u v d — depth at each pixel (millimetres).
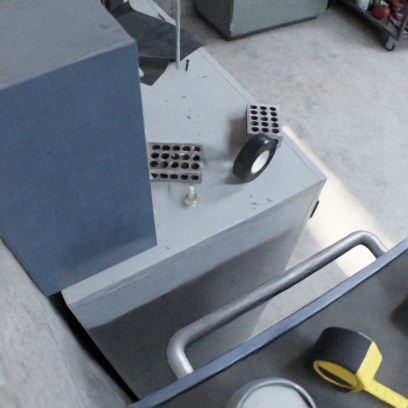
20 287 345
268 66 2160
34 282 445
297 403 249
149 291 561
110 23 285
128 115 322
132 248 489
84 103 290
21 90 252
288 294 1437
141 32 776
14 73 252
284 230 657
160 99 667
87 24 284
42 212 355
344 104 2014
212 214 545
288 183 578
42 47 268
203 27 2360
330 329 349
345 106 2006
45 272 430
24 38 275
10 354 208
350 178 1742
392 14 2316
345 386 349
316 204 645
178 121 640
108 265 490
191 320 776
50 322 419
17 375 200
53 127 291
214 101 668
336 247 532
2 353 194
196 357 1086
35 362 257
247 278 753
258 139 528
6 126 267
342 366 319
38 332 323
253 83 2072
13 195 320
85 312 508
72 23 286
